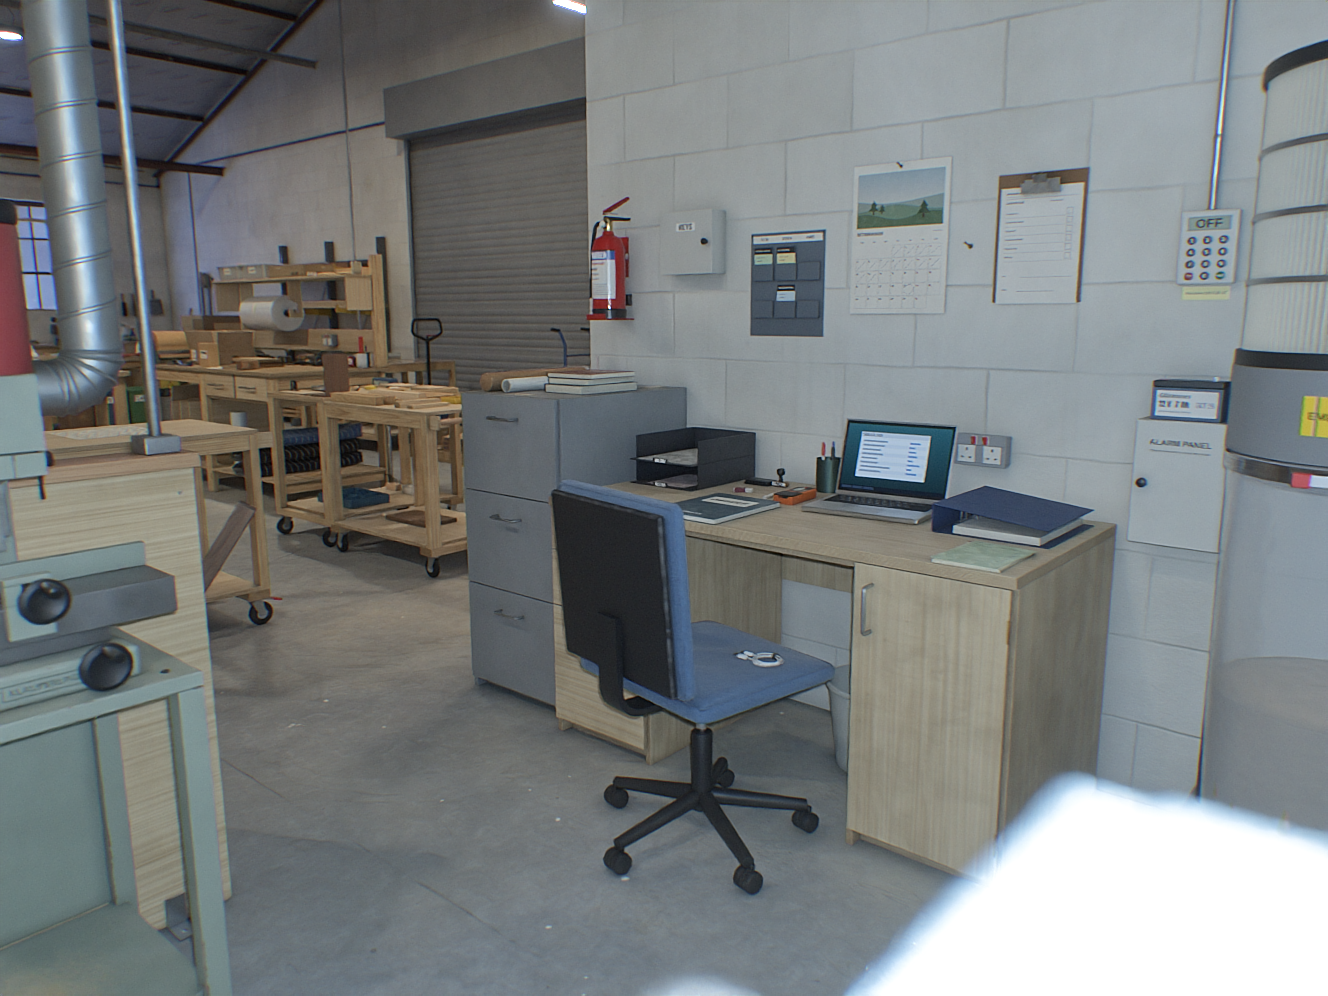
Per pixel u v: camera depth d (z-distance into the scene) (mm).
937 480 2664
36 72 1712
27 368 1407
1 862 1699
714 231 3117
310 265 6976
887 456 2754
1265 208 1823
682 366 3358
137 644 1642
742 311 3162
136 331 13976
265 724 3062
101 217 1794
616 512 2036
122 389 7547
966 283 2664
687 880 2213
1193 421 2265
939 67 2630
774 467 3165
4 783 1688
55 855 1764
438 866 2273
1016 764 2105
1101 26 2358
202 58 11504
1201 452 2246
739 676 2191
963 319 2683
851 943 1991
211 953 1585
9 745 1687
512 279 9284
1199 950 145
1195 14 2227
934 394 2769
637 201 3388
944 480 2653
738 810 2524
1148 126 2321
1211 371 2306
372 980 1885
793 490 2803
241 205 12539
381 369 6843
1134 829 179
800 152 2943
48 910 1766
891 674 2198
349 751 2871
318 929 2041
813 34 2860
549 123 8716
